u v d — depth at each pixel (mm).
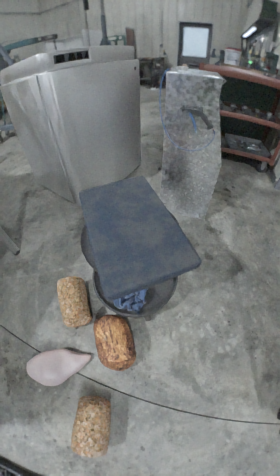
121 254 474
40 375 591
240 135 1709
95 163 1115
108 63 762
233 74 998
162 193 1137
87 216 562
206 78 579
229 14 2765
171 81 632
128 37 4052
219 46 3591
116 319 709
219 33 3284
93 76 752
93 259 521
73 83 706
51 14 3602
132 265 453
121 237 508
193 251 474
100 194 627
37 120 845
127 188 643
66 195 1264
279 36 1163
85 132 930
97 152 1076
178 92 661
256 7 1867
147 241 497
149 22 3559
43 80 619
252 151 1464
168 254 470
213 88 602
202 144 816
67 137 872
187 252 473
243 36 2418
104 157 1144
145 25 3658
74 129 871
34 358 627
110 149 1147
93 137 989
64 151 923
